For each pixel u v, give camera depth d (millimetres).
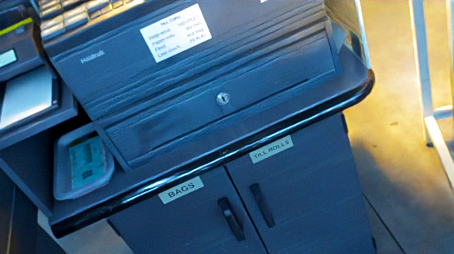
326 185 1073
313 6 818
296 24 824
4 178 811
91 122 1025
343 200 1117
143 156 888
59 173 940
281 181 1029
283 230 1123
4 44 812
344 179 1076
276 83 871
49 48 738
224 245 1100
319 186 1069
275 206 1069
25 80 871
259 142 873
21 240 776
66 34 739
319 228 1153
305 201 1085
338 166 1048
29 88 844
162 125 860
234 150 872
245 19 792
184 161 878
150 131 861
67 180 943
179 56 807
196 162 874
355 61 923
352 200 1125
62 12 785
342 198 1112
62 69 761
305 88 902
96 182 880
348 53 947
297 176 1033
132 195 872
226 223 1060
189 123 872
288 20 816
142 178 882
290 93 892
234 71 835
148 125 852
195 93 839
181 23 767
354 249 1238
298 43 835
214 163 873
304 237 1158
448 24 928
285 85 879
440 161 1402
